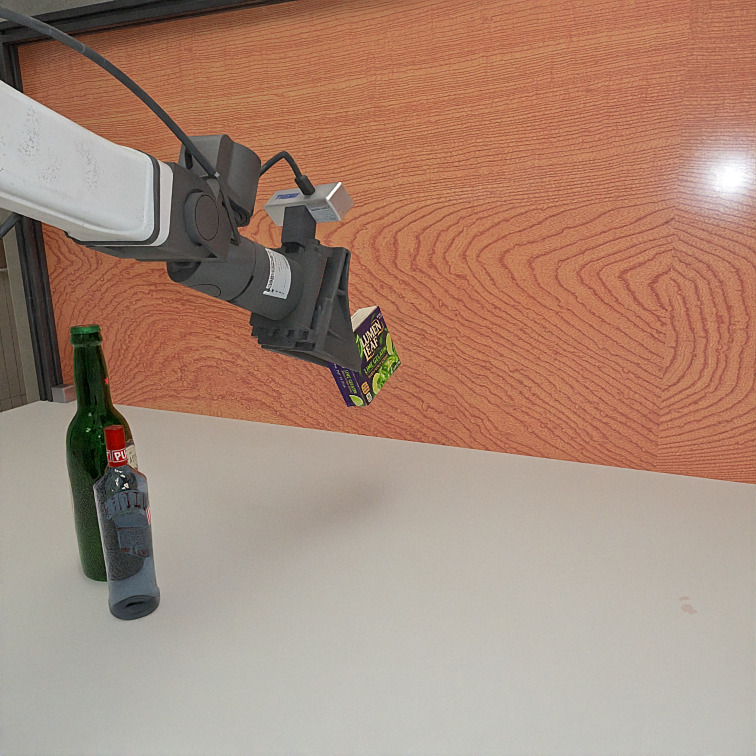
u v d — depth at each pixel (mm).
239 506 775
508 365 886
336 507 766
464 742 429
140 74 1019
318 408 1022
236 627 553
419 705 462
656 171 766
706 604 567
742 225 743
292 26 904
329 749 427
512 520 724
